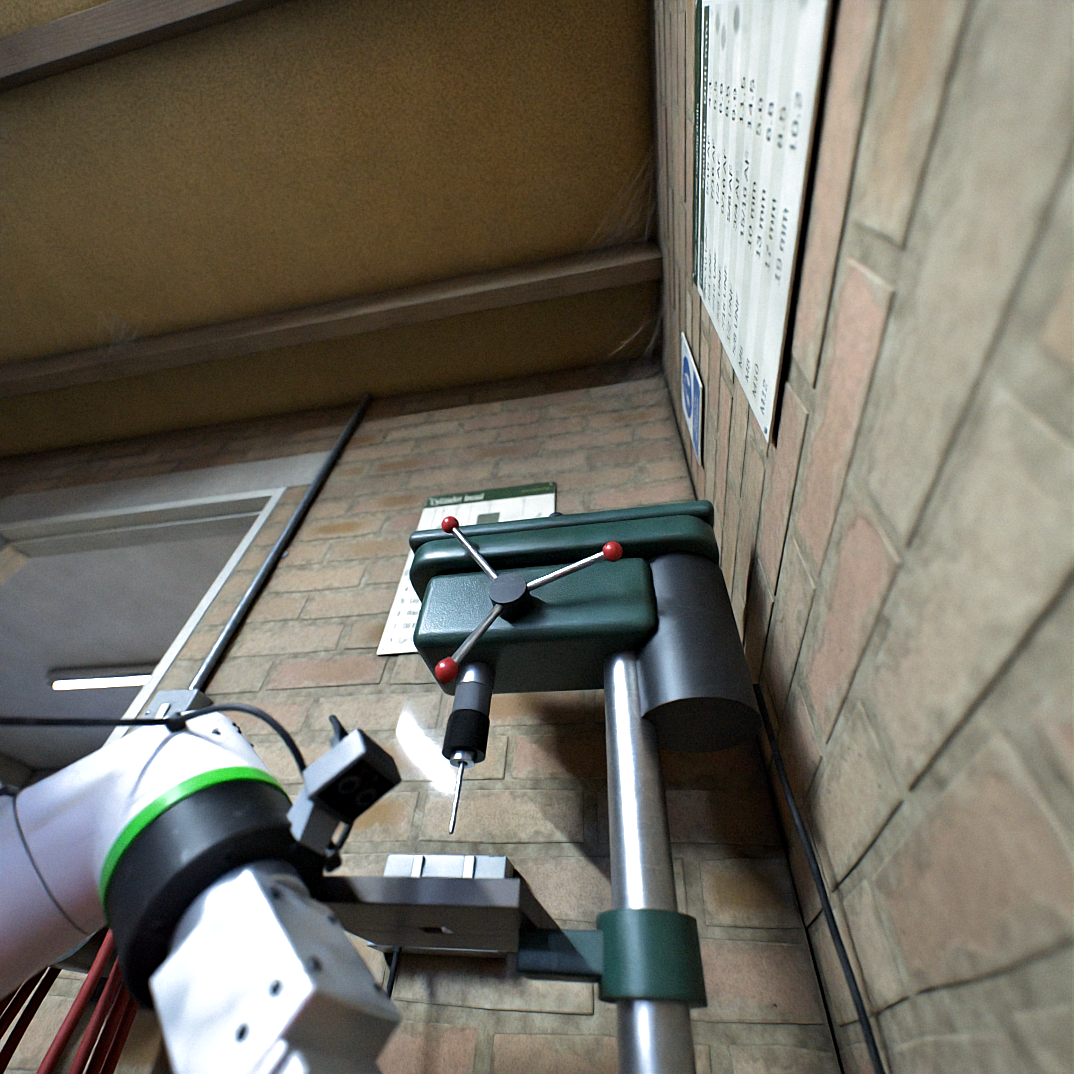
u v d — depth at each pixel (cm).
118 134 119.6
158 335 152.4
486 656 53.4
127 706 291.0
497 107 112.1
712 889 55.8
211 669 91.9
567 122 113.2
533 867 60.6
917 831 27.3
